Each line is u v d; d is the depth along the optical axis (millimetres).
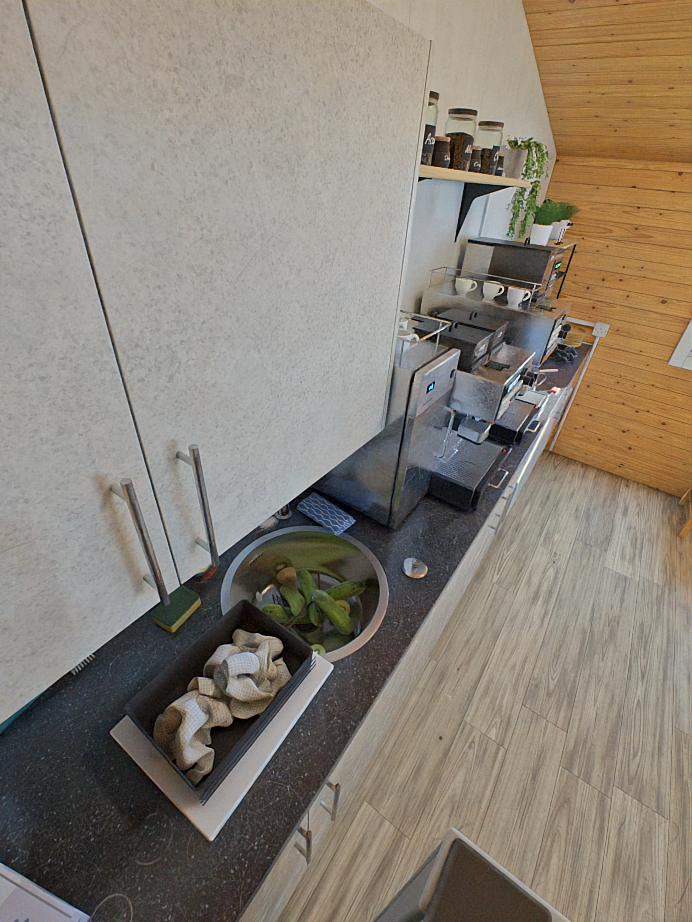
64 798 659
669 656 1903
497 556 2366
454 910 255
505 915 254
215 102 388
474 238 1784
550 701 1706
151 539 535
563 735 1600
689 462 2802
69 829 628
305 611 1056
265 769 713
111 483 454
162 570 574
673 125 1892
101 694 796
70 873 587
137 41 319
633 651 1916
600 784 1468
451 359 1031
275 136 457
